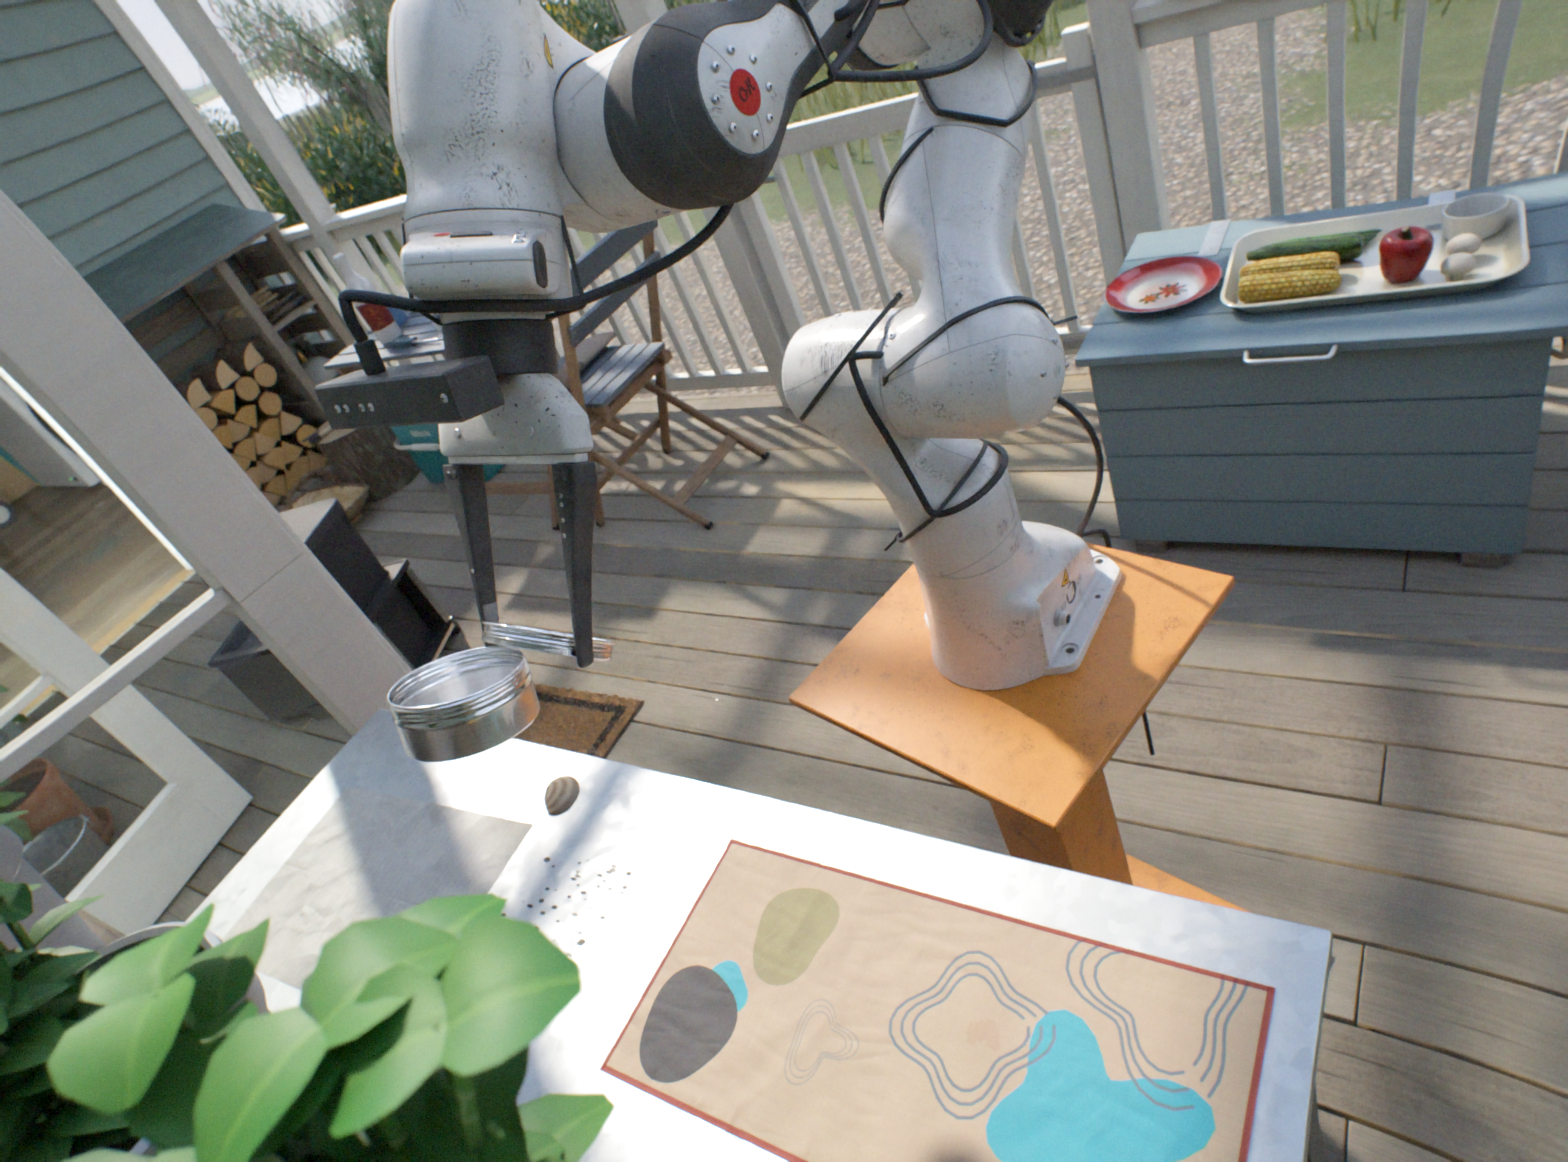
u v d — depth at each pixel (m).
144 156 3.881
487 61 0.502
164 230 3.953
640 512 3.131
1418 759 1.581
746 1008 0.722
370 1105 0.152
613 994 0.775
